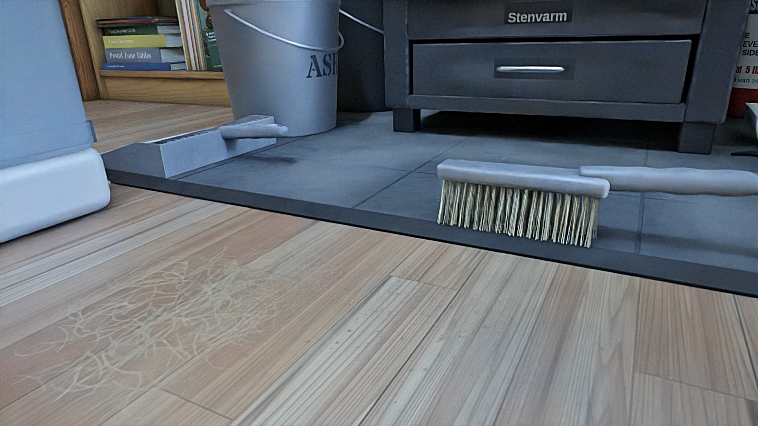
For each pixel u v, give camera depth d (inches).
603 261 16.86
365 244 19.34
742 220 19.31
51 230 21.71
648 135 34.11
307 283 16.48
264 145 34.17
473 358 12.51
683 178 15.75
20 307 15.54
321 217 21.87
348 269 17.36
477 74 32.59
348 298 15.49
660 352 12.53
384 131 38.09
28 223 20.72
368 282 16.43
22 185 20.27
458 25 32.04
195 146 28.87
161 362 12.72
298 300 15.46
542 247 17.88
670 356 12.37
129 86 63.48
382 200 22.79
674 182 15.89
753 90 37.67
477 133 36.38
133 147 27.90
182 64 60.89
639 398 11.02
